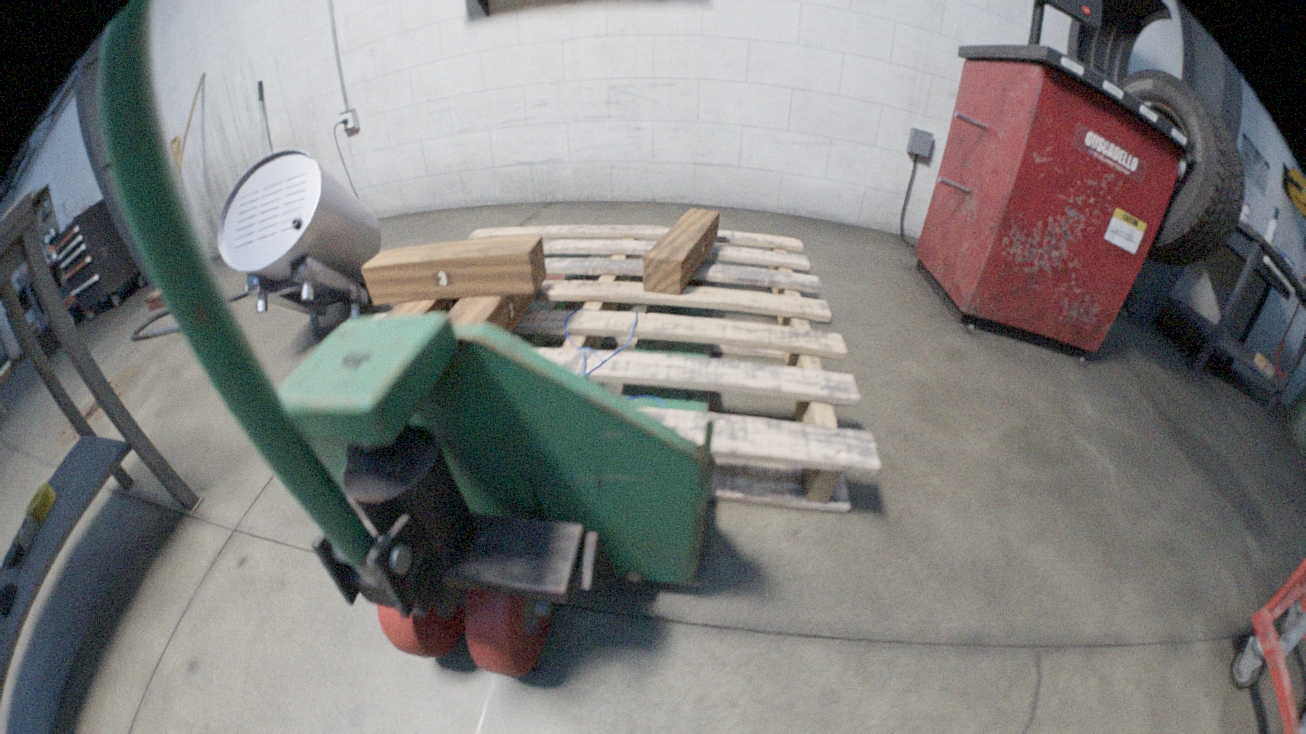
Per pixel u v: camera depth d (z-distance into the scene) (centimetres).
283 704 49.2
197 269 13.5
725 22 127.5
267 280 90.4
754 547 68.7
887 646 57.6
